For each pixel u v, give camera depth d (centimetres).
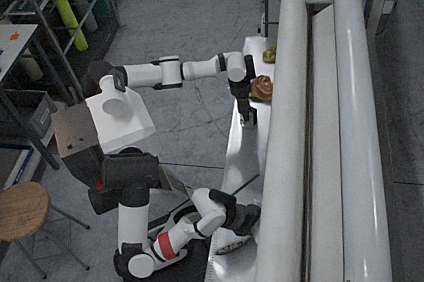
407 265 211.1
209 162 268.7
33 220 186.4
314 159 129.2
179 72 148.0
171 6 387.0
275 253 92.6
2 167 263.3
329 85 142.6
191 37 353.3
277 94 124.5
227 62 152.0
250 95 178.9
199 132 285.7
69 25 315.5
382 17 339.5
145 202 111.4
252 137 166.4
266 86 176.4
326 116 135.4
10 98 291.3
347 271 96.2
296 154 111.4
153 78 144.6
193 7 381.4
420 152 253.1
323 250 108.2
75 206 260.1
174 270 208.8
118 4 401.1
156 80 145.7
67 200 263.7
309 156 131.7
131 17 383.9
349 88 128.7
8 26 241.8
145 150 120.3
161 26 368.9
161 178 164.3
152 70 144.2
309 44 166.0
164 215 229.6
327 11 168.8
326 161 124.7
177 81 147.2
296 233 106.0
